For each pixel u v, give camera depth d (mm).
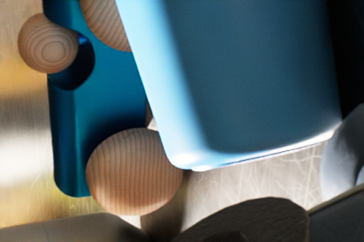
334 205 53
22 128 565
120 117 377
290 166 254
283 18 192
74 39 356
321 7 199
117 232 466
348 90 209
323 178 89
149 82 211
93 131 378
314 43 196
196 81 194
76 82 365
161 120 210
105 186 371
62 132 379
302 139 194
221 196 332
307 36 194
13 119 561
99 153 371
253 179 290
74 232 465
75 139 379
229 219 60
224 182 325
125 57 358
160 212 452
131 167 366
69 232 465
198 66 193
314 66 195
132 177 368
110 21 318
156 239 472
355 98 205
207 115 194
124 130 373
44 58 352
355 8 199
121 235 465
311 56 195
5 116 559
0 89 549
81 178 394
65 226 471
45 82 554
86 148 383
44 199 594
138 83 368
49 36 349
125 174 367
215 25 190
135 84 368
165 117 207
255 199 60
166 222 440
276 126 191
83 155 385
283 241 52
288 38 192
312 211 55
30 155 576
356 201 51
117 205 378
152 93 211
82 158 386
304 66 193
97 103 369
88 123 375
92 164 373
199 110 195
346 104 211
